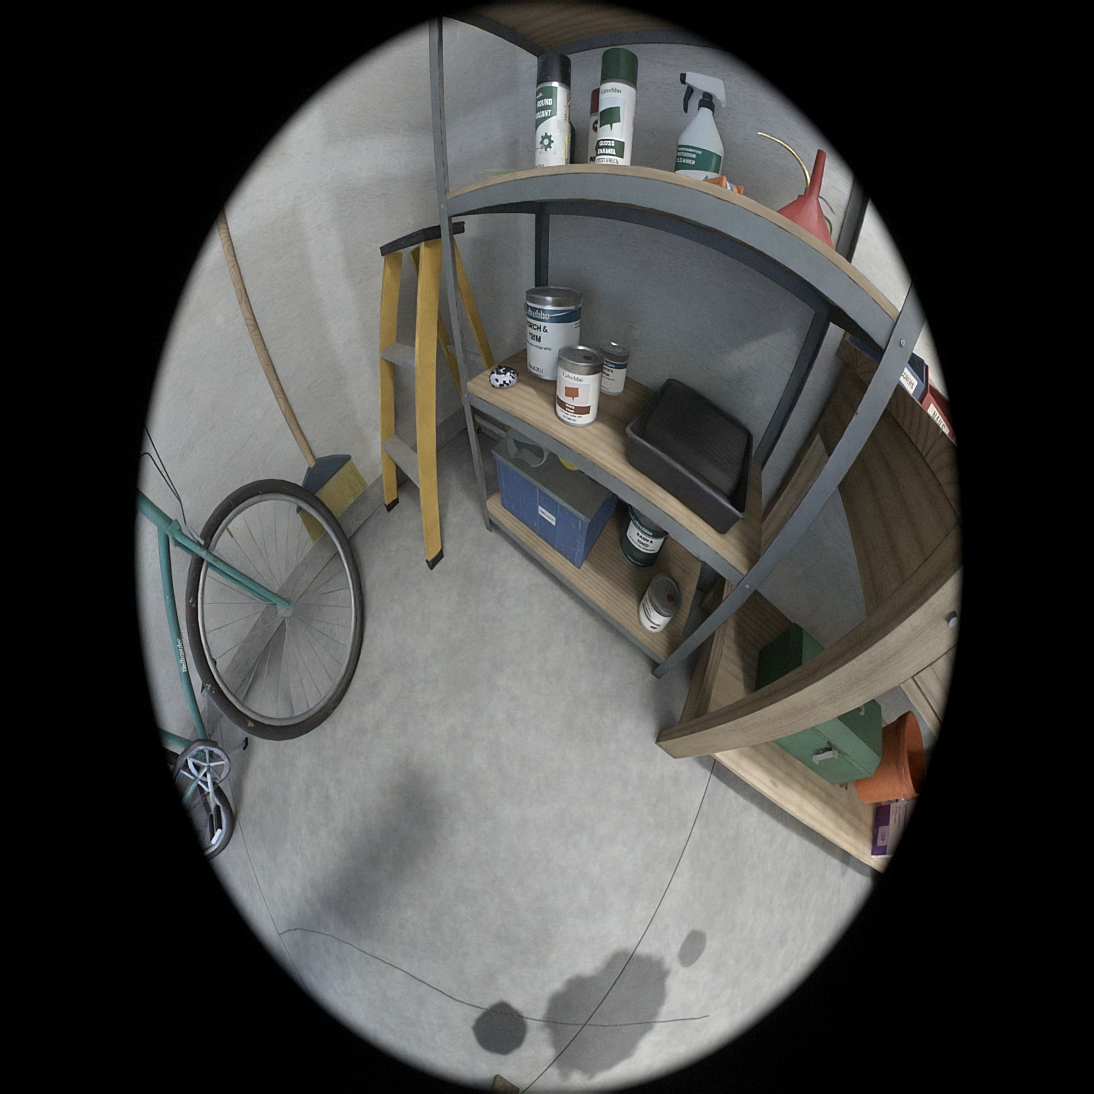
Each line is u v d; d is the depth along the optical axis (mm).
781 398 451
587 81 252
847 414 260
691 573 884
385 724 693
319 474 705
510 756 690
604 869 525
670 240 437
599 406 627
